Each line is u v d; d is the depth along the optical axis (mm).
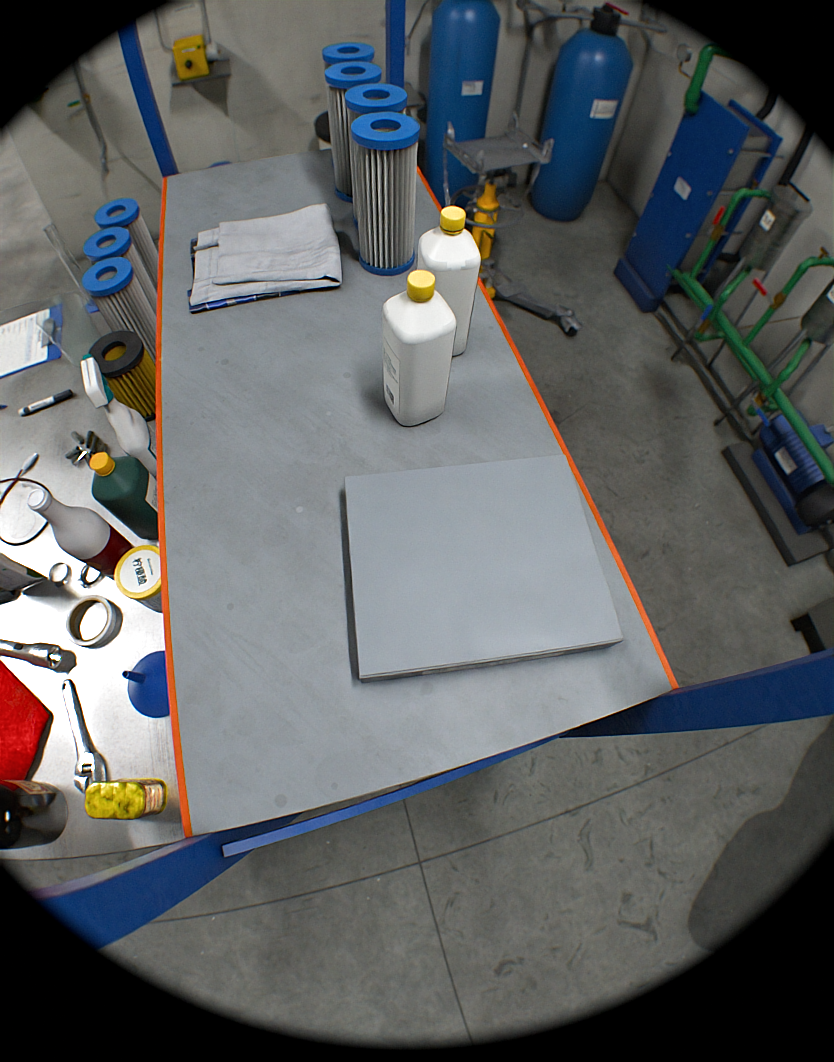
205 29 1839
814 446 1608
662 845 1382
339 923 1278
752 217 2135
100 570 817
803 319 1623
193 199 1017
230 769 514
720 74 1956
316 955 1232
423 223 978
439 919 1290
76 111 1949
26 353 1148
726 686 435
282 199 1014
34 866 1275
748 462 1993
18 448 1017
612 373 2278
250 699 550
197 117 2195
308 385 768
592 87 2124
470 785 1470
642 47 2333
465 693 560
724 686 438
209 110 2184
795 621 1699
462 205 2597
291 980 1193
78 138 2070
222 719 539
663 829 1405
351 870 1349
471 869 1357
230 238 895
